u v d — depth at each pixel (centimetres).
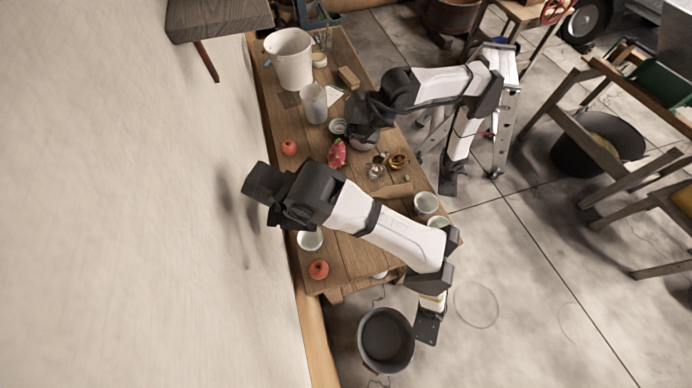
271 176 36.8
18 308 11.1
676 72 133.2
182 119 33.0
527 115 231.2
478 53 160.3
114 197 18.2
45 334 11.8
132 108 23.1
